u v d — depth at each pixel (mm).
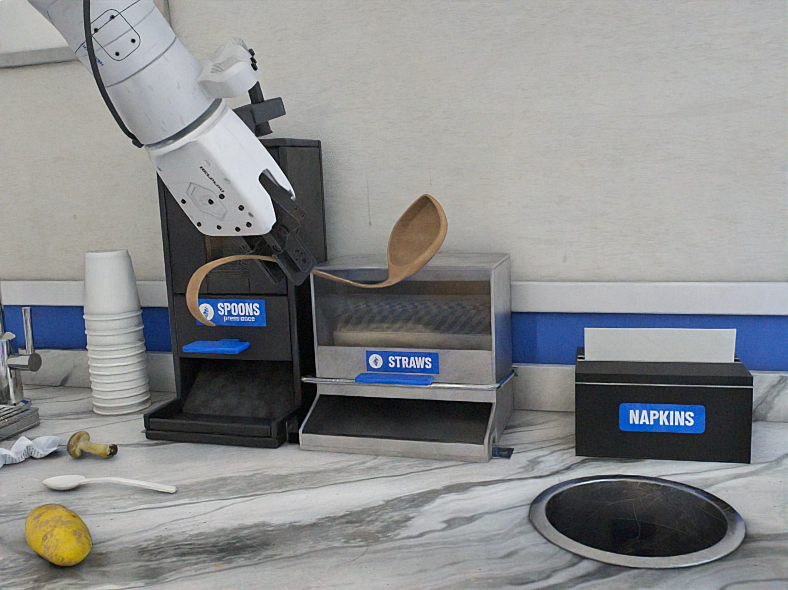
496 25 969
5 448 953
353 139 1047
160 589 610
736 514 691
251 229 641
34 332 1256
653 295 957
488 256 958
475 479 801
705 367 837
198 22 1084
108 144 1158
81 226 1196
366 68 1026
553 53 955
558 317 1006
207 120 596
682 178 935
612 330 866
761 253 924
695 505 738
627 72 934
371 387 934
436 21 989
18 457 885
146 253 1170
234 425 923
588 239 979
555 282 991
